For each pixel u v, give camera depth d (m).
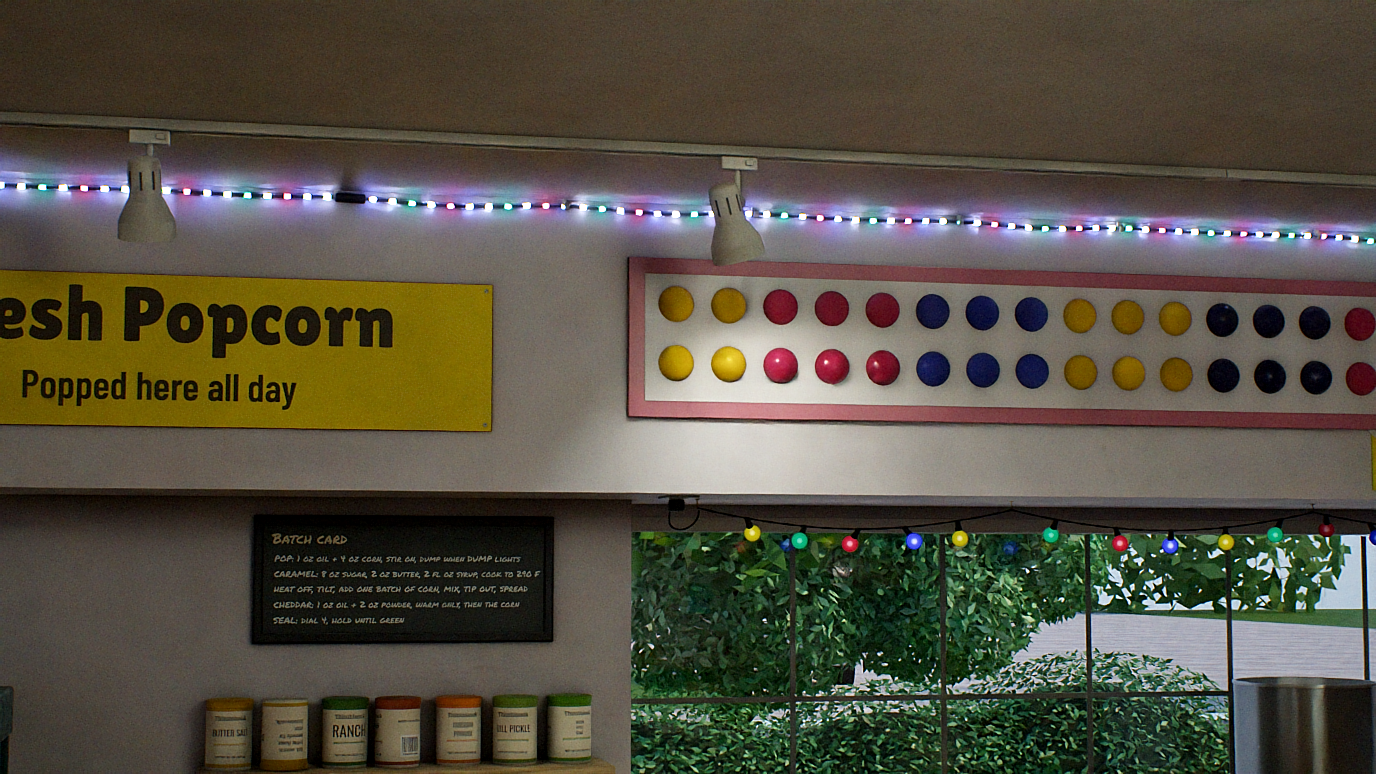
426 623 4.508
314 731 4.441
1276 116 3.861
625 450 4.180
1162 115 3.836
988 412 4.347
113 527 4.385
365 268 4.095
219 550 4.429
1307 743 4.729
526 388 4.146
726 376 4.207
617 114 3.740
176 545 4.410
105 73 3.477
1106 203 4.334
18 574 4.335
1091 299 4.418
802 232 4.302
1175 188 4.253
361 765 4.351
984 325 4.340
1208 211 4.410
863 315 4.302
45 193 3.971
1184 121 3.871
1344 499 4.557
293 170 3.973
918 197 4.255
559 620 4.578
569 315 4.178
